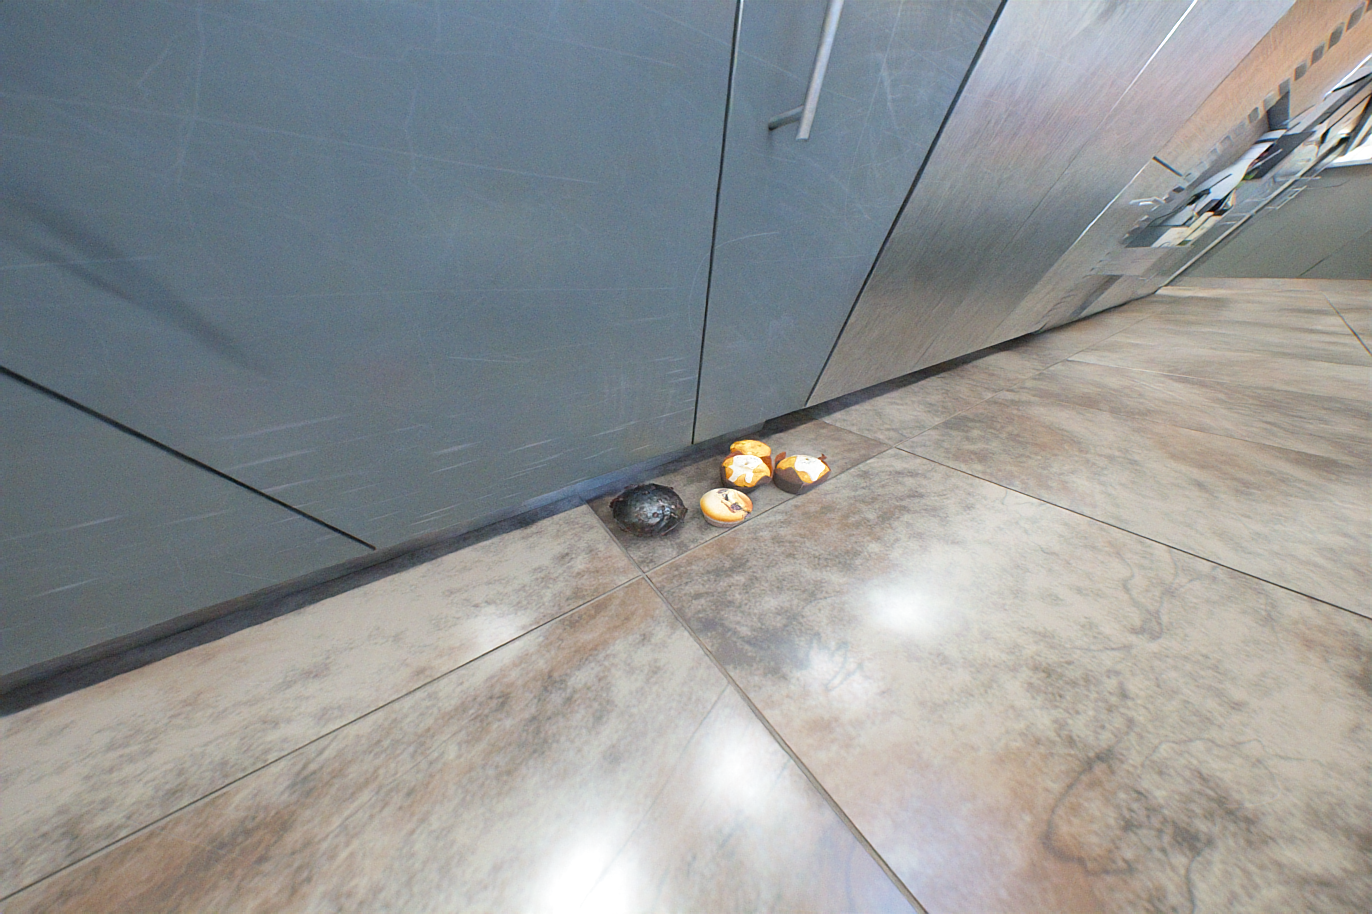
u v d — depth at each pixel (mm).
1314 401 730
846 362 499
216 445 176
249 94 111
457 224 162
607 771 222
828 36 162
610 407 309
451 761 227
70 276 118
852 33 190
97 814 208
